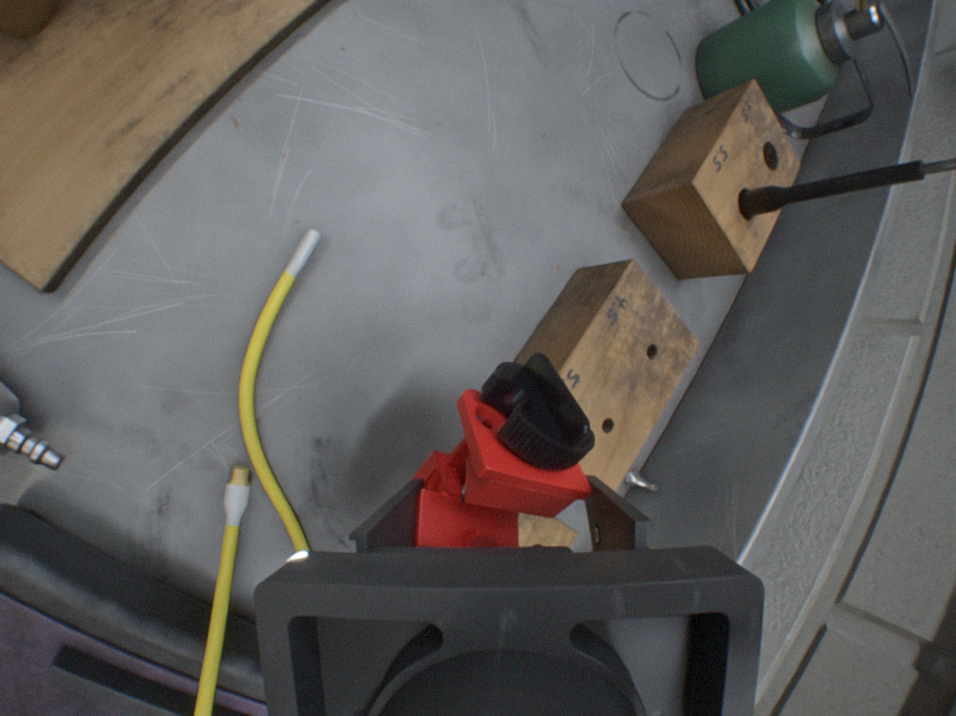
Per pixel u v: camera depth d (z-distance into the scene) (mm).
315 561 89
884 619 175
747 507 234
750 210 239
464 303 238
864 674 168
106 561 162
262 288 193
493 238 240
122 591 154
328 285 206
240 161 181
